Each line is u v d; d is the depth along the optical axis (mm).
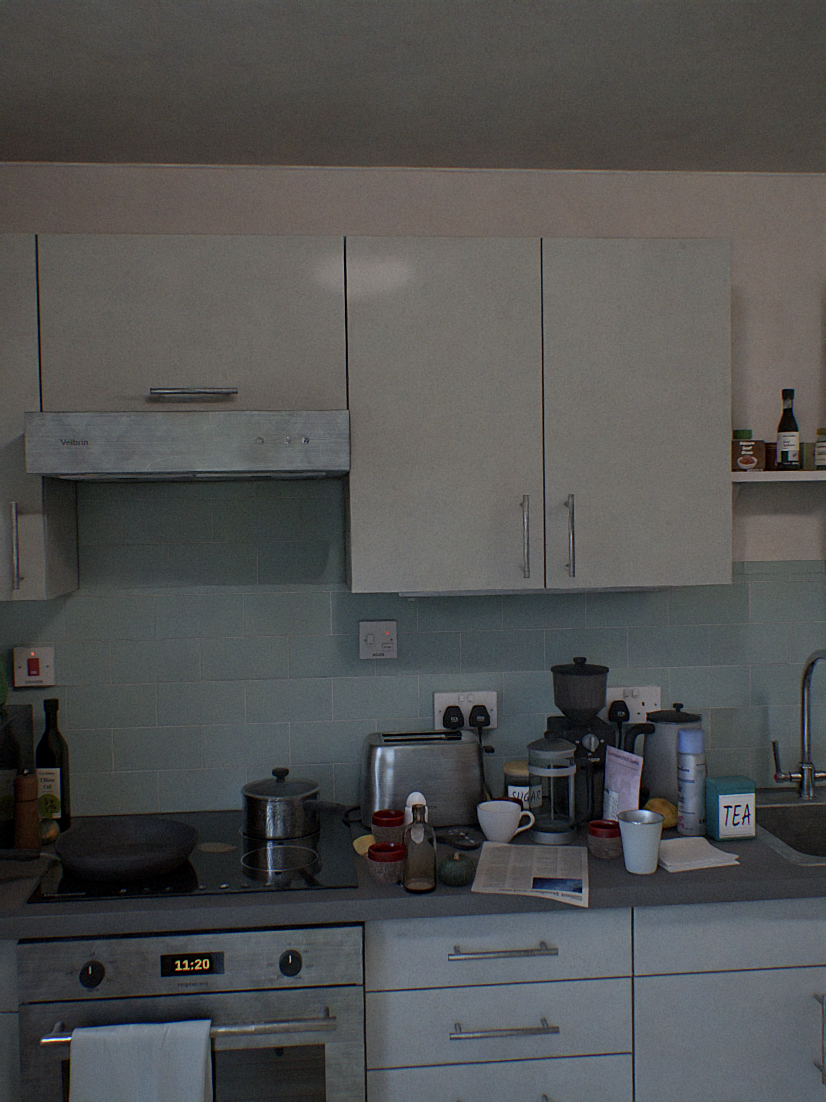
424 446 2218
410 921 1986
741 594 2618
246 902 1933
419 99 2087
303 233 2496
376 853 2011
